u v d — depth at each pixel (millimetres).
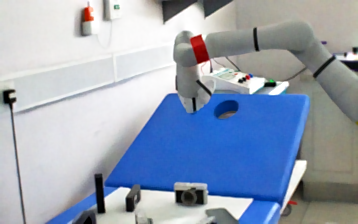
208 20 3322
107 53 2142
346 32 3595
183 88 1582
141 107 2475
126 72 2237
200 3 3185
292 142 1966
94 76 2002
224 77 2744
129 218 1634
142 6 2468
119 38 2270
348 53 3397
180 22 2899
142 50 2376
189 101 1617
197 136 2128
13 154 1644
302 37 1375
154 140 2160
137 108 2437
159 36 2648
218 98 2362
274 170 1840
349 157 3267
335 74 1386
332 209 3283
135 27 2406
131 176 1972
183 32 1495
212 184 1839
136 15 2413
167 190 1871
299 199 3498
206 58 1470
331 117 3270
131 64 2278
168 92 2762
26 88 1630
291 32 1381
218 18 3505
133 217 1639
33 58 1732
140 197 1779
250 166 1887
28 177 1714
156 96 2626
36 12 1741
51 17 1819
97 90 2111
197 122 2222
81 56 1999
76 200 1978
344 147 3269
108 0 2131
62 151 1892
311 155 3353
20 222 1675
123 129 2316
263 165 1877
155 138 2172
